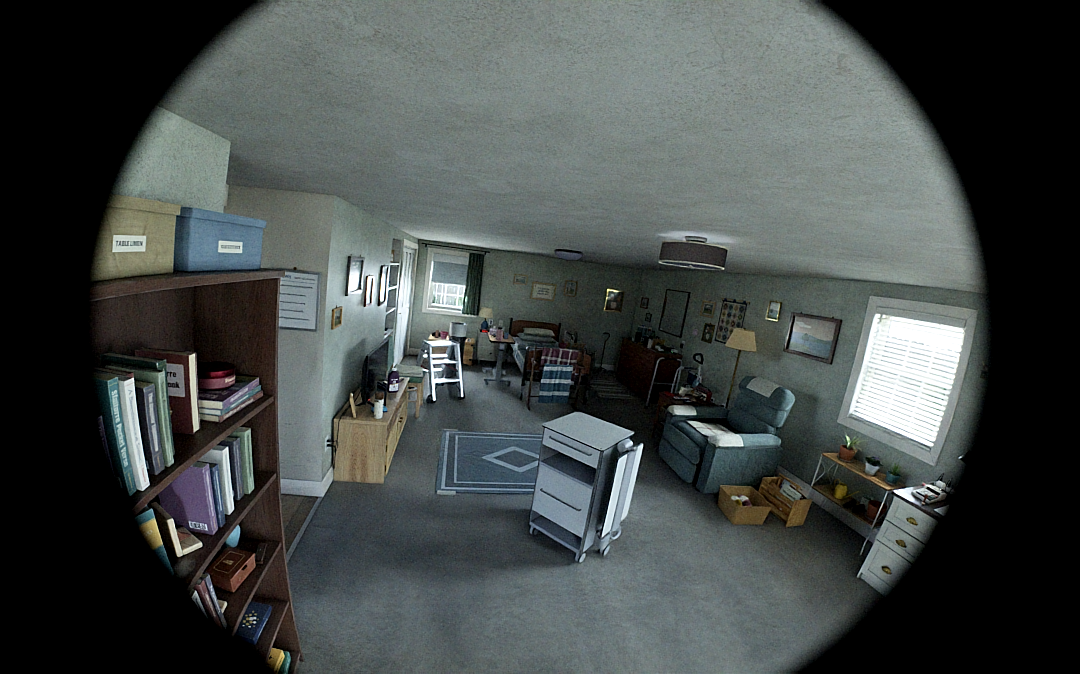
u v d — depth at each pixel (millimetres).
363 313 3504
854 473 3059
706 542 2709
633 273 7643
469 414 4651
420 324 7088
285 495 2604
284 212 2310
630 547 2590
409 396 4988
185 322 1066
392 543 2332
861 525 2871
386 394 3186
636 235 2589
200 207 1096
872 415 2999
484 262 7087
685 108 668
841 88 487
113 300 753
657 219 1875
